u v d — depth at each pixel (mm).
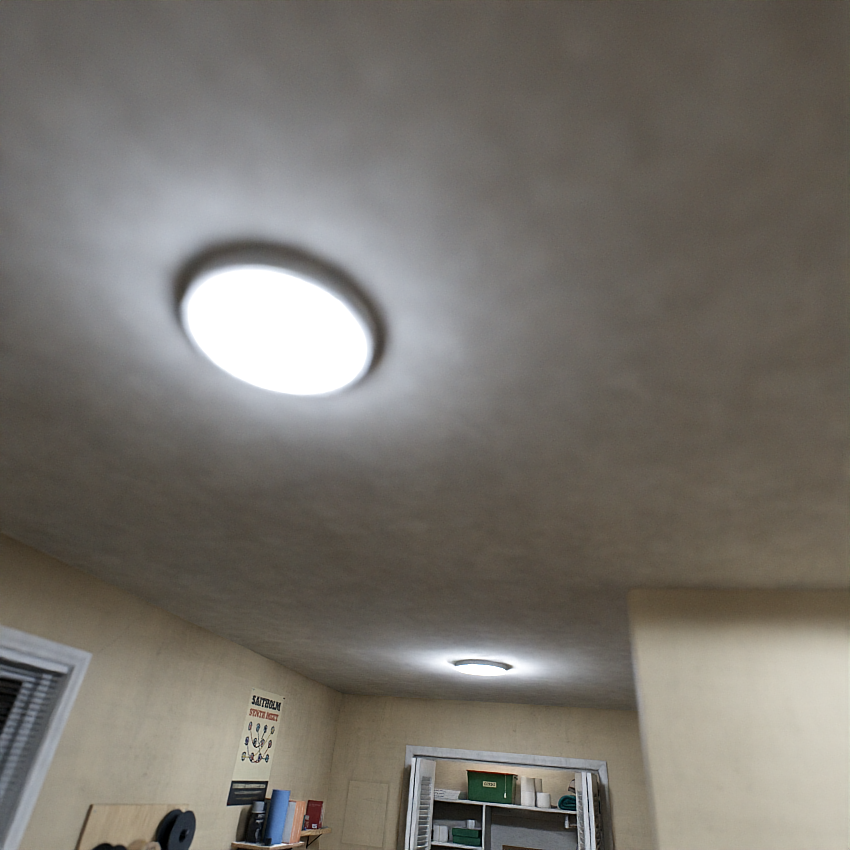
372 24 545
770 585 1750
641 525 1457
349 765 4436
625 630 2332
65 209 760
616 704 4035
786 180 644
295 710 3920
